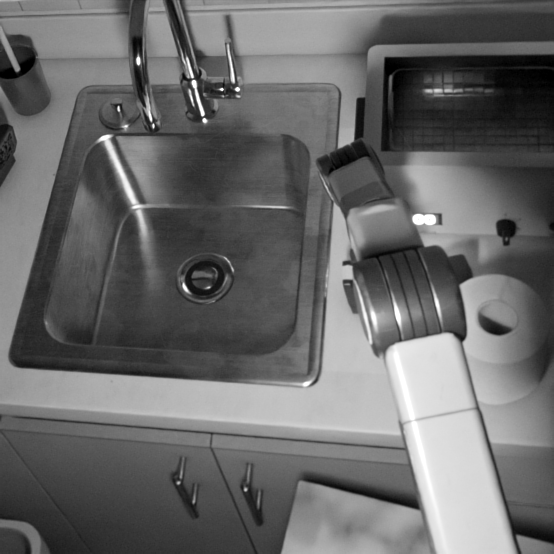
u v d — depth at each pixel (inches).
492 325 51.43
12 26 70.37
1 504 72.04
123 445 60.25
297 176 65.66
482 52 56.22
